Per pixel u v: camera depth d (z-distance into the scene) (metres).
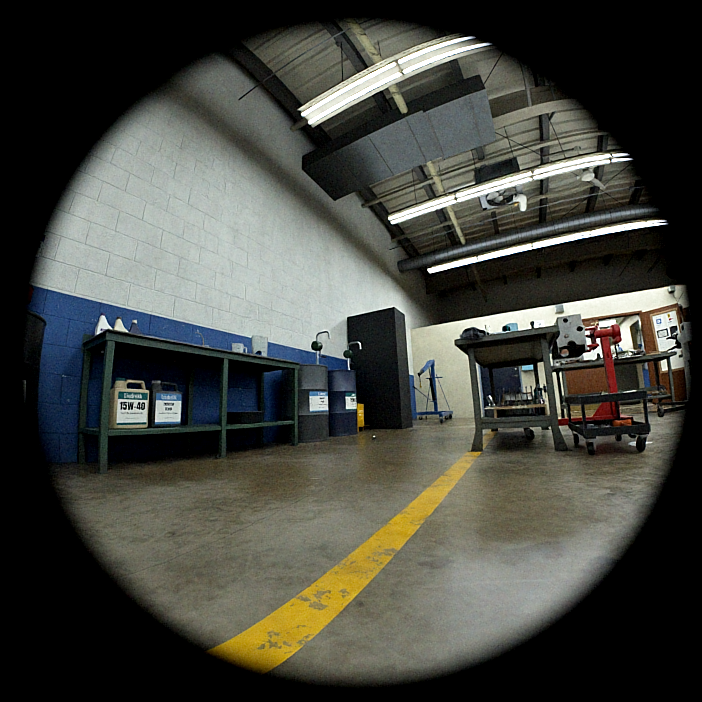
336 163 4.563
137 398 1.907
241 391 3.132
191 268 2.772
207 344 2.843
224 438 2.257
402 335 5.033
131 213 2.279
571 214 7.275
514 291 11.151
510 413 2.181
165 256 2.542
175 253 2.633
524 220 7.655
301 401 3.265
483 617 0.413
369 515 0.949
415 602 0.478
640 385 6.776
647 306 5.635
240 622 0.421
